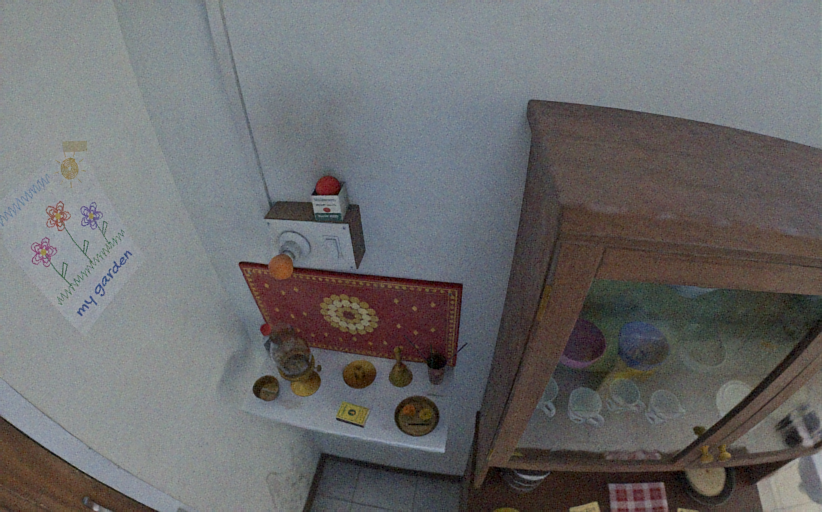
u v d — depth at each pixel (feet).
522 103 1.620
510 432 1.906
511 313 2.027
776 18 1.037
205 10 1.524
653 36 1.281
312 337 3.137
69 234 1.529
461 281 2.434
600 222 0.895
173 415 2.367
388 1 1.421
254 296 2.914
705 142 1.227
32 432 1.231
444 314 2.617
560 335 1.301
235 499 3.109
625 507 2.617
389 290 2.554
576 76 1.483
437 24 1.456
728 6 1.091
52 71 1.268
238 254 2.672
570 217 0.904
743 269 0.955
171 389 2.362
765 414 1.490
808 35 1.016
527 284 1.569
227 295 3.061
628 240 0.963
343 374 2.994
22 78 1.117
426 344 2.893
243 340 3.340
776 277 0.941
